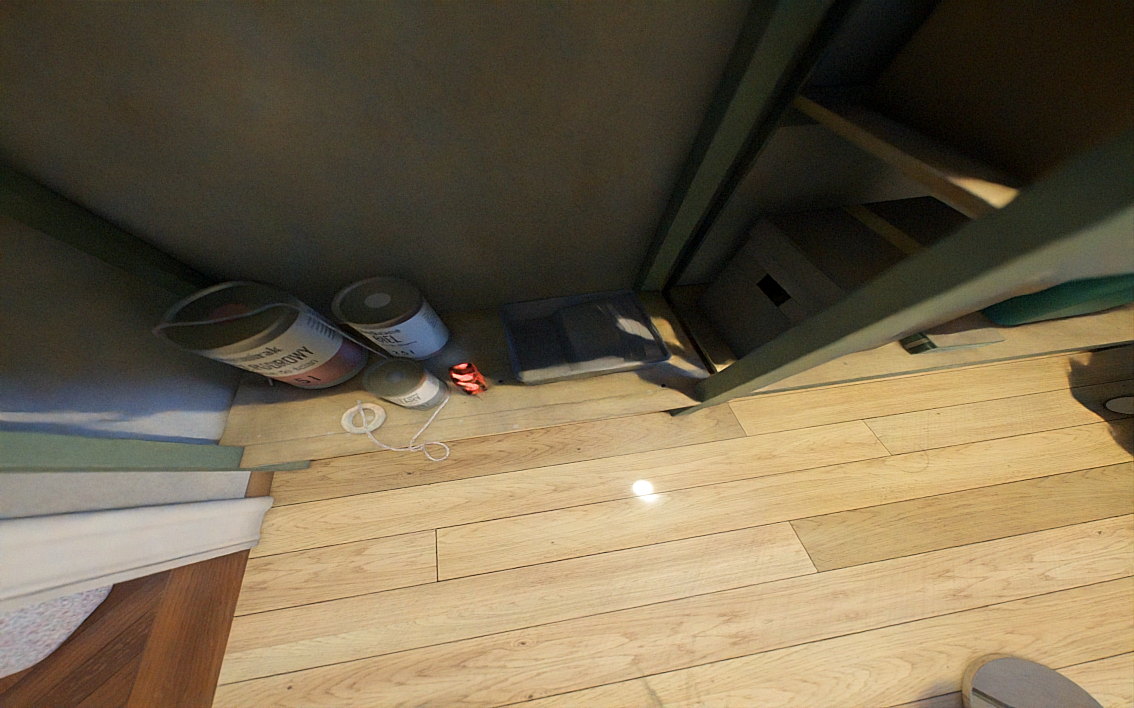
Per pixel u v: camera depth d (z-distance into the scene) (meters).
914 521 0.570
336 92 0.318
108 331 0.431
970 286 0.197
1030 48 0.232
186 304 0.420
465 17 0.280
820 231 0.463
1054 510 0.580
